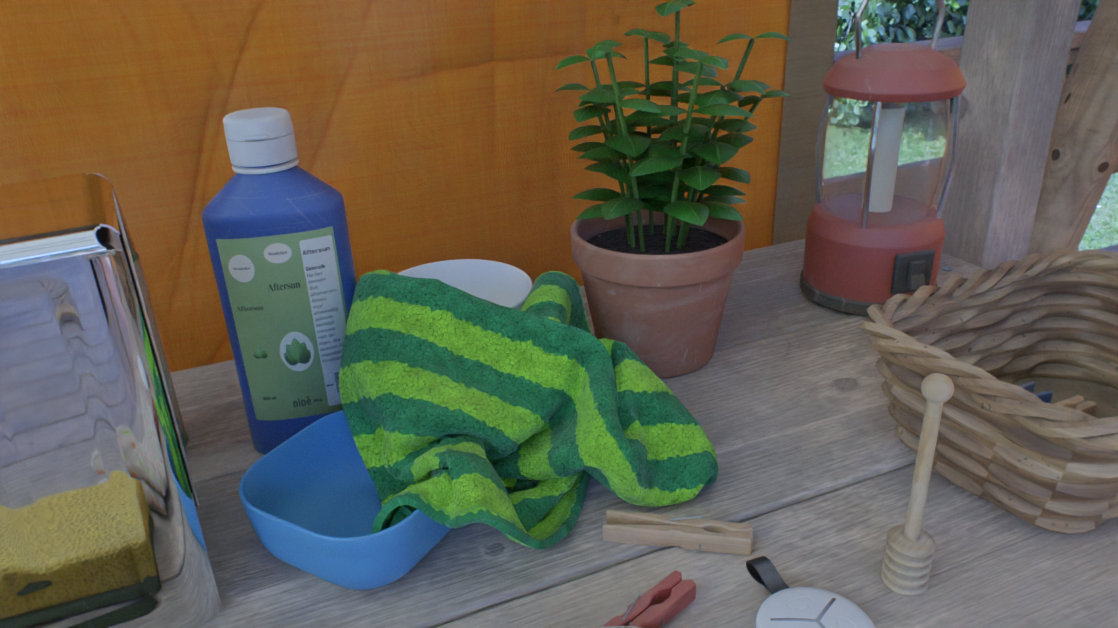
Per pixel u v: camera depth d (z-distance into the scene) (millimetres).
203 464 502
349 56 676
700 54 466
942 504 441
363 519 440
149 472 346
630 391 450
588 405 439
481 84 727
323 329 472
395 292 451
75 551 344
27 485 326
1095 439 357
